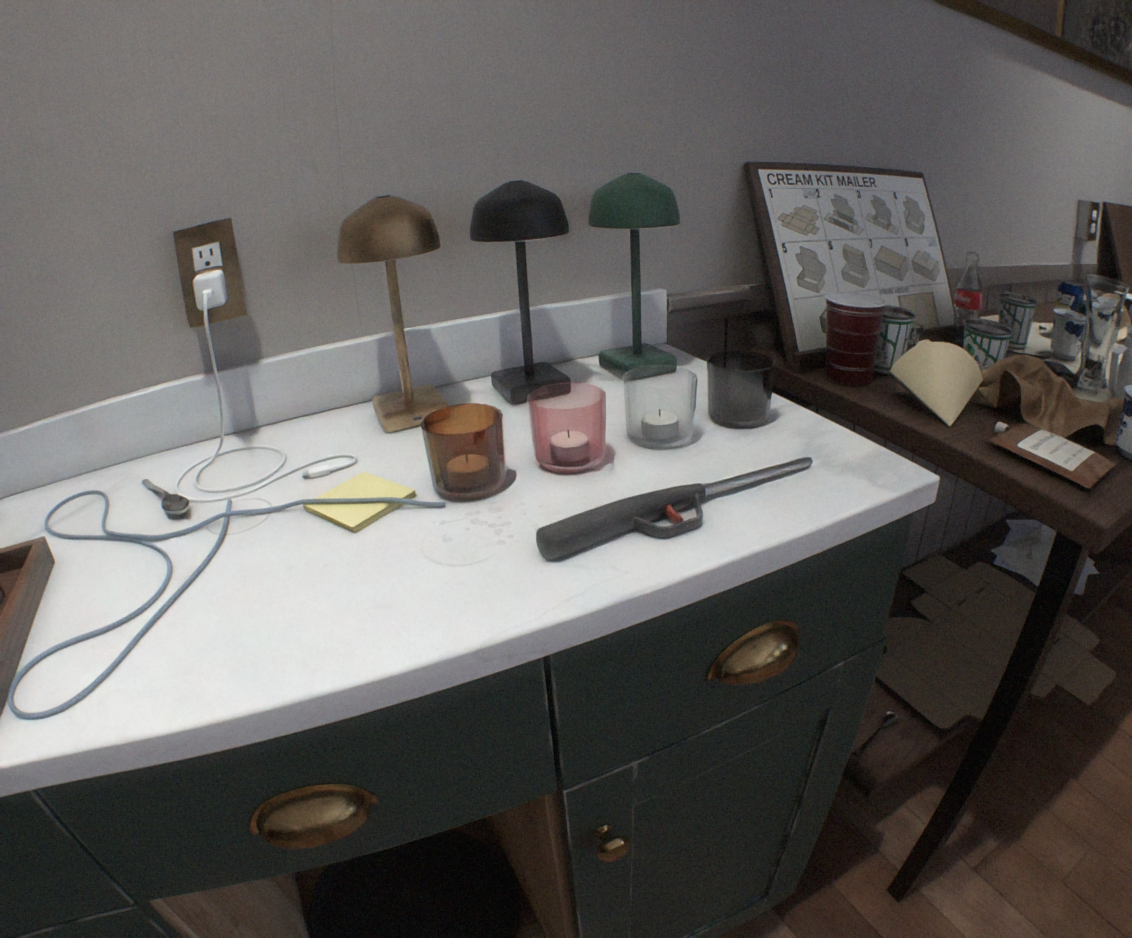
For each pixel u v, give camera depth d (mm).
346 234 628
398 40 664
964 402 785
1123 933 799
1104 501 583
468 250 815
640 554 495
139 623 427
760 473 576
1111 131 1371
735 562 486
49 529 546
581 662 474
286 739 389
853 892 1010
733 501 557
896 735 1118
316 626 430
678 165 888
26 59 478
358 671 391
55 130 522
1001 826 1062
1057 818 1039
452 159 757
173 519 568
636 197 726
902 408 826
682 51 815
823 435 666
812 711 663
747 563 493
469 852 1032
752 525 522
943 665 1253
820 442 651
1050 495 605
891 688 1218
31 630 408
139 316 661
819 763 732
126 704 351
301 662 397
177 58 556
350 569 491
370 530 541
